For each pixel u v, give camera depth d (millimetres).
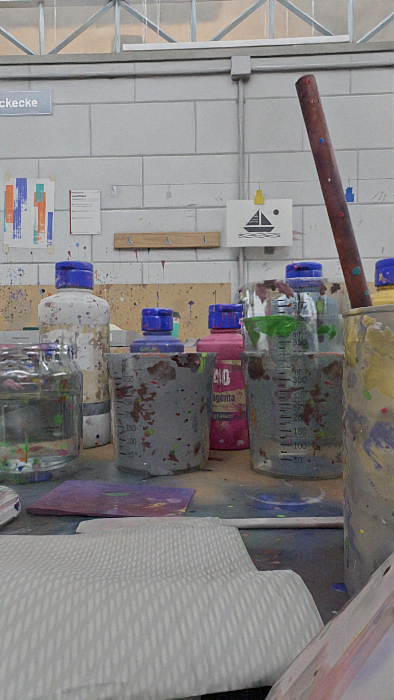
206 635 132
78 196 2325
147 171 2313
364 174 2263
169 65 2309
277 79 2284
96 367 474
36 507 279
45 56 2328
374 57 2262
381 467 166
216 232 2275
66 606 137
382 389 165
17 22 5793
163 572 191
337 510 284
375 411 167
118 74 2302
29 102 2338
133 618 135
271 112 2285
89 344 469
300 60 2279
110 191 2321
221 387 454
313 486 334
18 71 2345
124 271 2317
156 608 138
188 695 124
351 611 100
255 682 127
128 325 2310
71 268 478
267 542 237
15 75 2323
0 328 2341
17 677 121
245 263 2288
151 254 2311
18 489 332
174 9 5616
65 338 462
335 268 2267
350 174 2265
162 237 2288
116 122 2321
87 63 2332
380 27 4638
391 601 90
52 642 128
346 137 2267
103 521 259
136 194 2315
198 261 2304
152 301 2305
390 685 79
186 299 2297
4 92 2344
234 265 2291
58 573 156
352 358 181
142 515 271
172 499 301
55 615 134
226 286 2288
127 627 132
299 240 2276
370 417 170
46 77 2324
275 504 295
